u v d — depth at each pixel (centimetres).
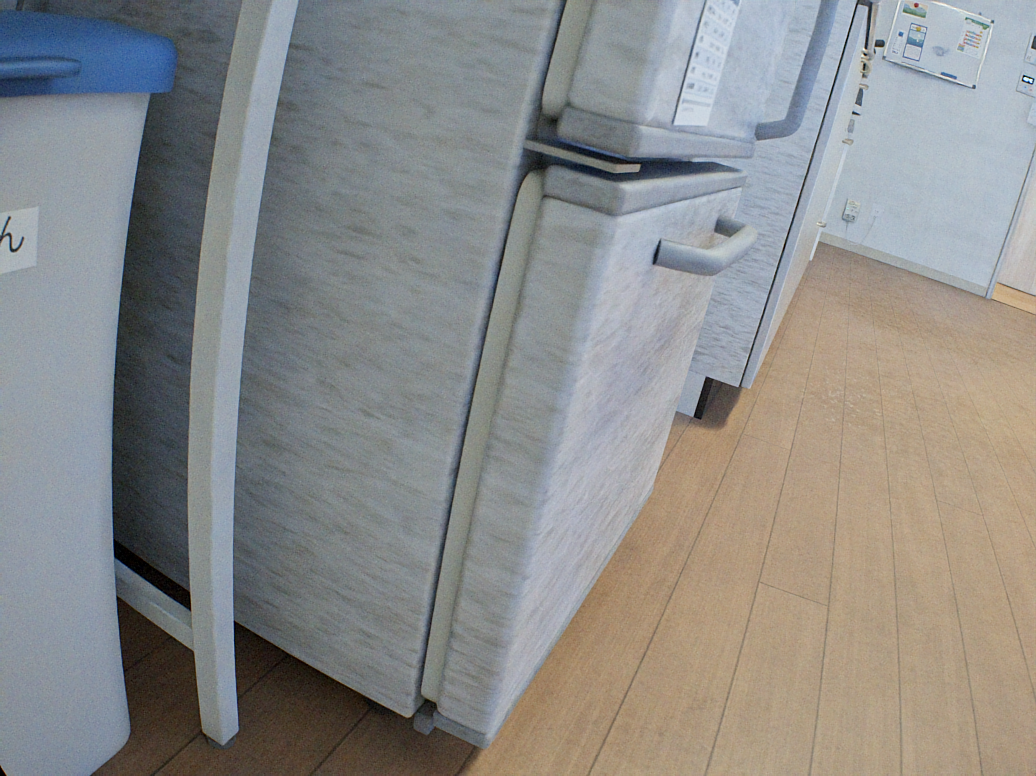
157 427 53.0
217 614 44.2
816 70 76.7
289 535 51.3
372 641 51.6
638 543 94.2
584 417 47.9
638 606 82.0
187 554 55.4
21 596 32.2
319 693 57.3
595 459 55.5
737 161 126.4
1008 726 74.9
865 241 444.9
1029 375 257.0
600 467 58.4
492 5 39.2
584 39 38.6
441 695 51.2
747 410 148.9
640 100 38.6
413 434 46.4
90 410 35.5
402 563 49.0
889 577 101.4
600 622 77.6
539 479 44.9
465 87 40.6
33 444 31.7
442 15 40.0
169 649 55.0
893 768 66.0
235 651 58.0
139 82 30.7
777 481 121.9
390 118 42.2
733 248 57.9
